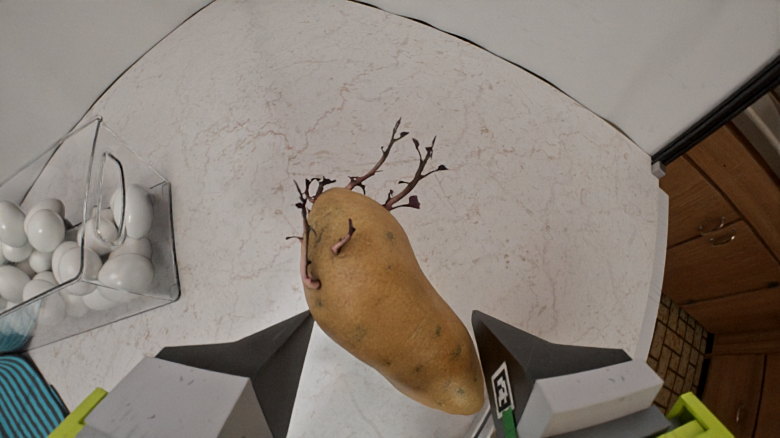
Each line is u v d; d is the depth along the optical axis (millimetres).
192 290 247
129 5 288
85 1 220
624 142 348
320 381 229
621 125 353
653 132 314
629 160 336
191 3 394
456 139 321
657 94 273
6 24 135
